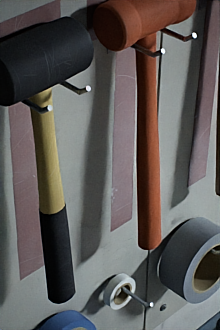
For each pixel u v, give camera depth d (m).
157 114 0.980
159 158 0.934
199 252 1.112
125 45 0.794
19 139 0.825
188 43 0.953
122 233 1.054
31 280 0.961
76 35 0.741
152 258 1.143
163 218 1.110
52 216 0.837
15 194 0.863
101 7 0.791
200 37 0.964
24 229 0.903
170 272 1.132
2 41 0.744
